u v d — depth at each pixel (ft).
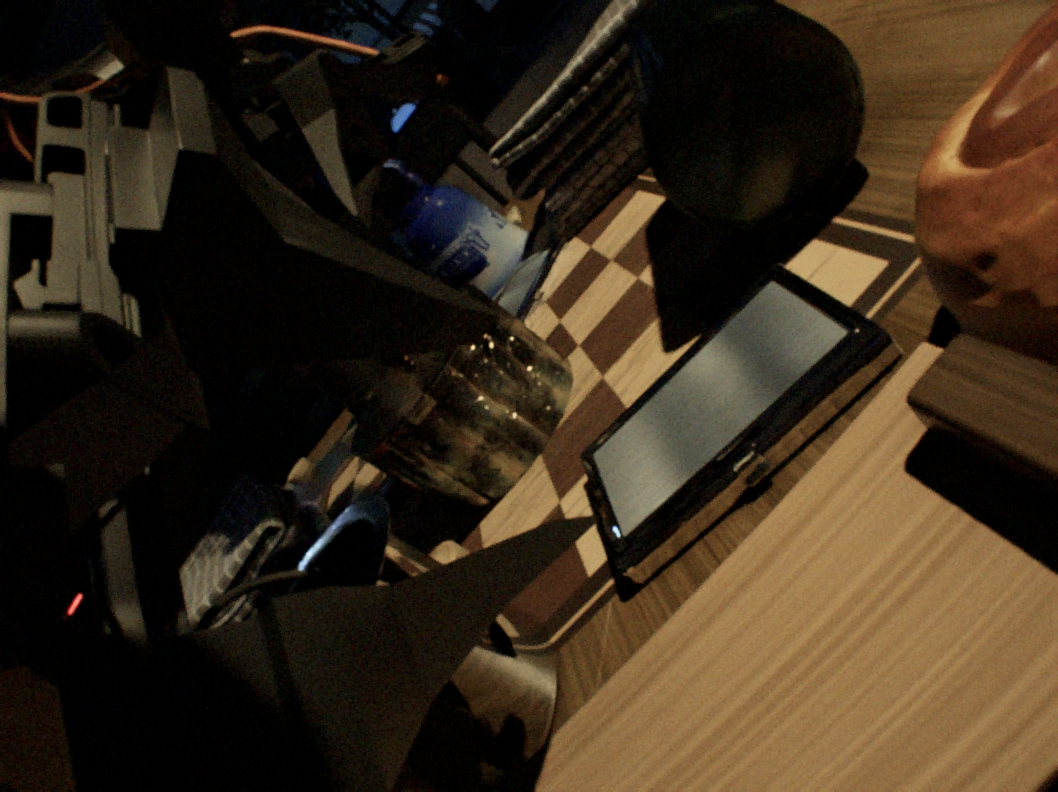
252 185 0.355
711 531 0.555
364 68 0.881
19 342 0.205
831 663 0.269
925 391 0.275
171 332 0.295
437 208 1.542
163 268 0.359
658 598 0.559
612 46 1.158
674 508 0.562
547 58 4.526
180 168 0.309
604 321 0.994
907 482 0.291
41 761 3.645
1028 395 0.232
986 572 0.237
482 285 1.597
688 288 0.840
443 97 15.439
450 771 0.513
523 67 5.099
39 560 0.176
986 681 0.213
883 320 0.532
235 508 1.572
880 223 0.602
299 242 0.381
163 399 0.258
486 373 0.861
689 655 0.336
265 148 0.855
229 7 0.945
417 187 1.558
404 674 0.244
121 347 0.249
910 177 0.604
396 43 0.931
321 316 0.435
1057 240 0.277
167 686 0.185
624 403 0.799
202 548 1.572
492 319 0.501
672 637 0.353
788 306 0.596
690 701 0.318
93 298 0.278
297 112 0.806
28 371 0.208
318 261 0.392
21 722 3.745
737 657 0.311
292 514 1.465
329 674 0.197
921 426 0.301
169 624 0.254
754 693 0.291
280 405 17.604
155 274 0.360
